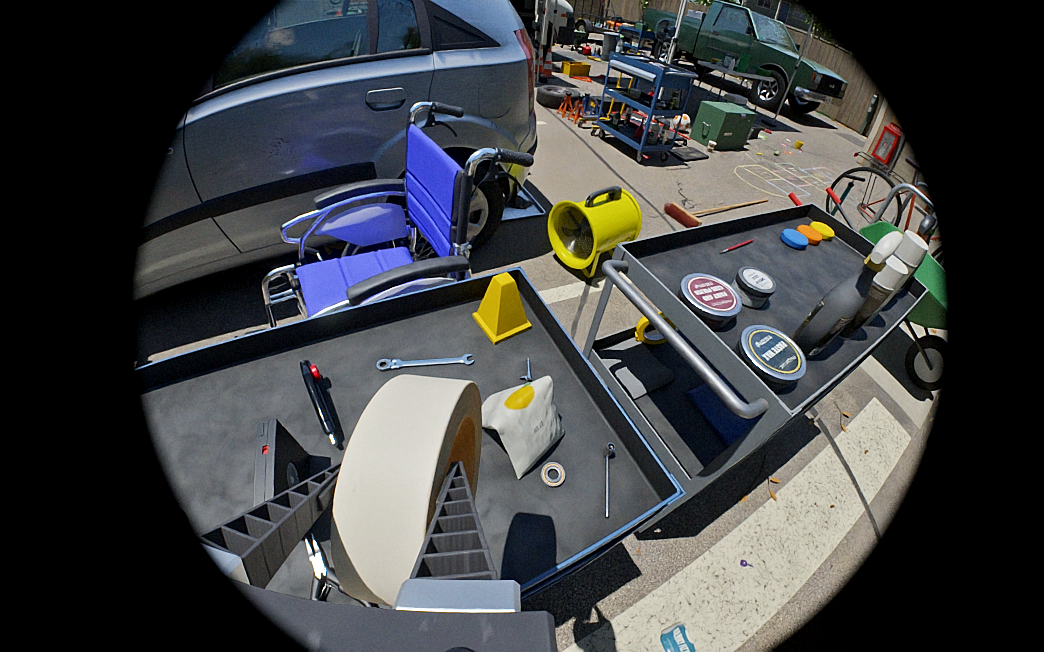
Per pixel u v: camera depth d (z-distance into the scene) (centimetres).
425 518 12.5
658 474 43.9
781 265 88.7
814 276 87.2
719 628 93.3
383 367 53.7
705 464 84.0
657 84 287.5
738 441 60.7
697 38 745.9
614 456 48.5
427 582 7.7
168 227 114.6
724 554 109.7
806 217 113.2
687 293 68.0
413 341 58.7
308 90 114.6
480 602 7.2
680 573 105.0
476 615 6.1
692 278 71.8
